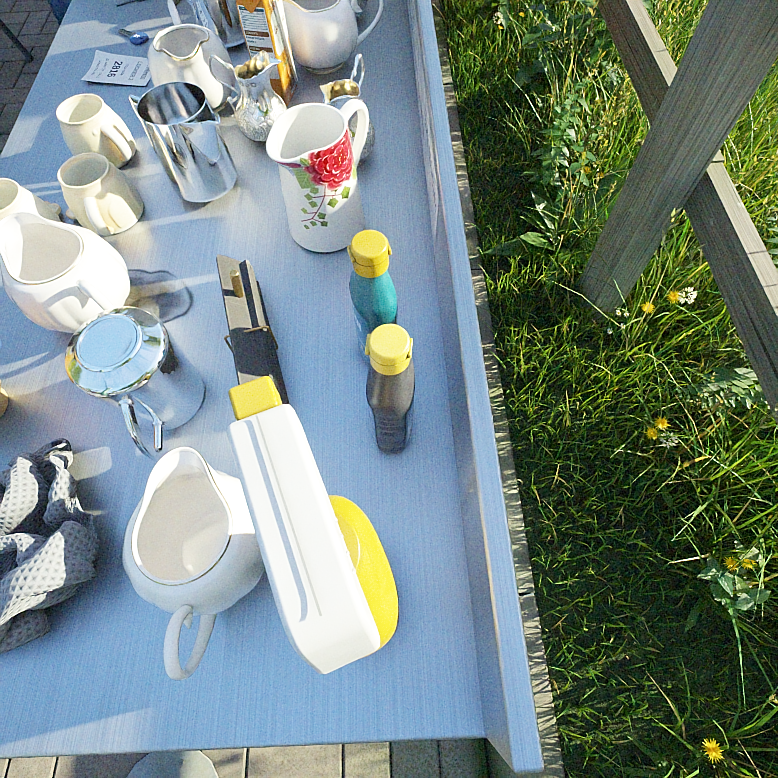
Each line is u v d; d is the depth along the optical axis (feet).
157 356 1.106
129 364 1.077
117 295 1.401
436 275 1.534
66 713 1.049
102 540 1.210
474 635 1.095
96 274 1.330
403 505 1.228
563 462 3.775
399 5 2.256
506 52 5.901
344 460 1.285
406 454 1.288
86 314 1.352
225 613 1.128
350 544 0.615
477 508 0.973
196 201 1.670
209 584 0.948
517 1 6.526
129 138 1.804
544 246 4.559
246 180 1.766
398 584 1.146
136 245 1.640
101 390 1.073
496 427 3.981
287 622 0.461
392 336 0.930
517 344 4.318
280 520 0.496
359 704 1.042
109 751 1.018
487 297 4.583
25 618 1.052
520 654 0.832
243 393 0.565
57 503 1.135
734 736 2.856
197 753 3.310
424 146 1.712
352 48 1.969
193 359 1.435
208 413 1.356
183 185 1.615
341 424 1.331
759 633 2.974
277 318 1.493
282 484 0.511
